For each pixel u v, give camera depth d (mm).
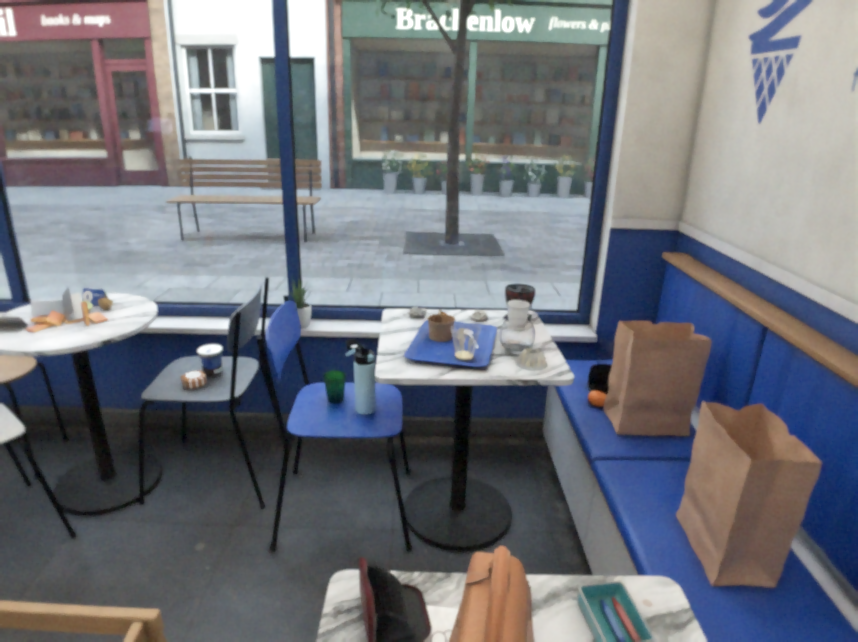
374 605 788
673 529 1454
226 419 2689
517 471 2466
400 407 2090
